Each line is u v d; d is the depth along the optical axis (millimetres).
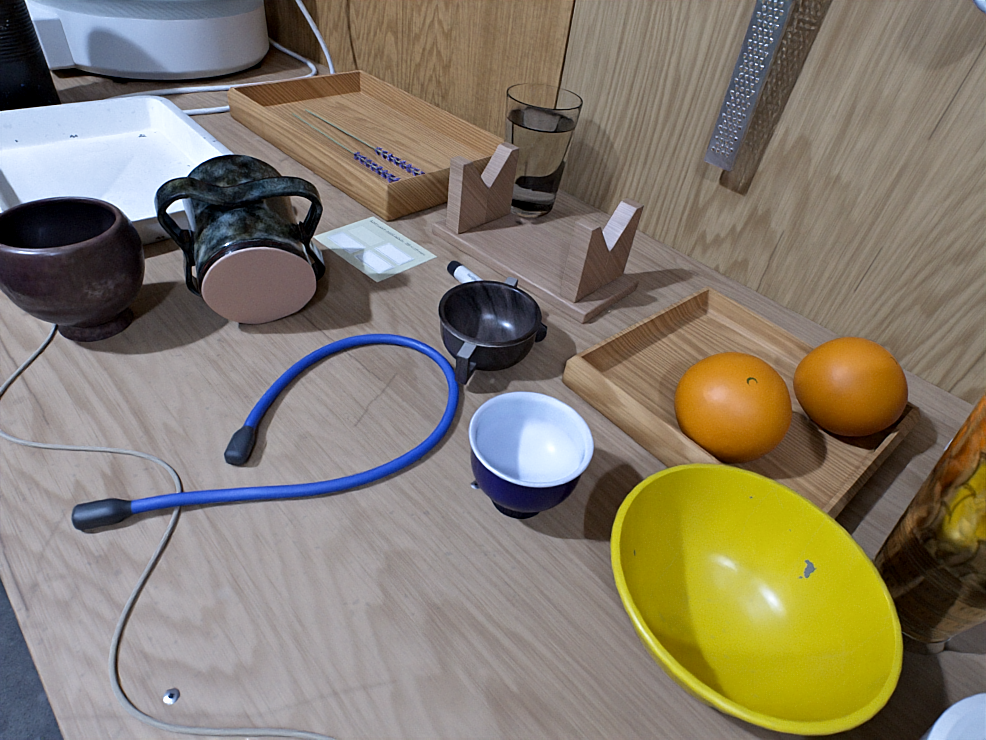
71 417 382
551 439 374
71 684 269
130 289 420
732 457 383
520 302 478
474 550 344
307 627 300
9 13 628
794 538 327
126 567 313
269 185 437
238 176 451
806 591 319
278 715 269
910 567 306
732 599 336
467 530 354
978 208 451
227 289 432
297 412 408
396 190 607
